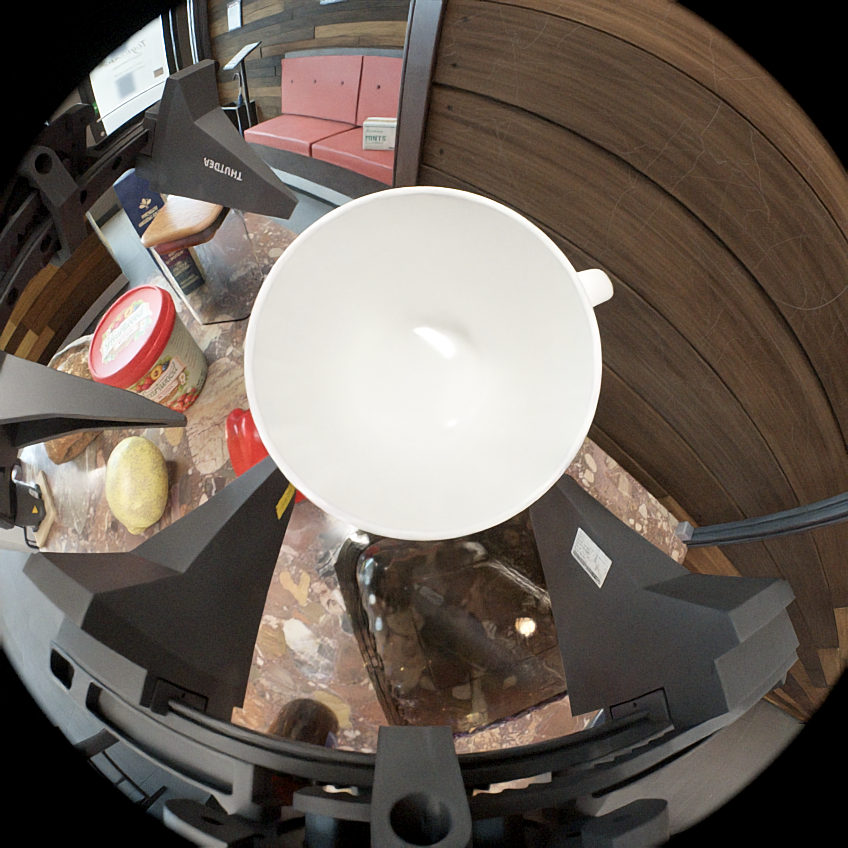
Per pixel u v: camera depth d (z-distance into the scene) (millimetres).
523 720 221
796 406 160
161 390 235
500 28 100
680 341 237
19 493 144
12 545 305
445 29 116
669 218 165
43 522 184
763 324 154
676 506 394
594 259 248
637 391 322
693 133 95
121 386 187
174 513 251
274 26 688
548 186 216
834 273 66
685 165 120
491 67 139
